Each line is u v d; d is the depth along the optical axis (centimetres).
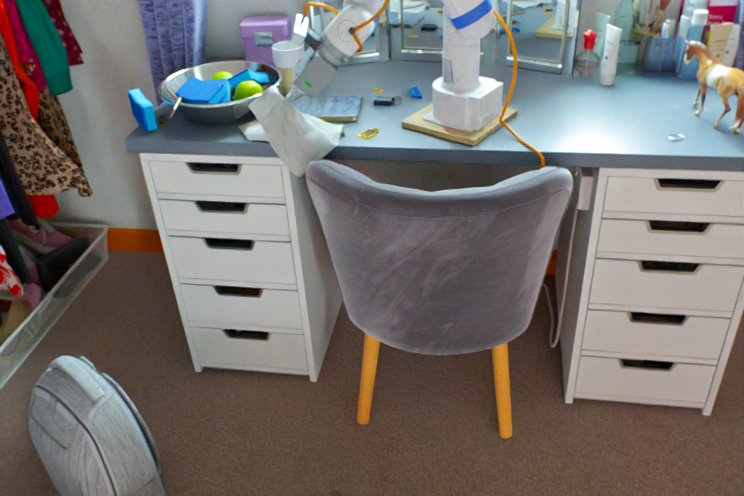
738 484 162.7
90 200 250.2
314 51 148.4
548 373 195.5
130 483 144.8
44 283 224.5
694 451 171.1
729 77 144.5
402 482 167.8
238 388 196.6
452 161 151.7
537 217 138.8
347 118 163.9
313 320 189.5
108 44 215.2
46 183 206.6
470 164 217.6
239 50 209.2
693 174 144.1
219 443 180.5
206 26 200.5
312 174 146.0
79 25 213.2
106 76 221.4
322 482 168.9
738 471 165.7
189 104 158.7
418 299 150.8
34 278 232.1
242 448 178.7
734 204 146.4
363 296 159.5
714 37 167.6
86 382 139.4
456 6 133.6
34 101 198.9
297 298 180.7
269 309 184.4
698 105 162.5
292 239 170.3
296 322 185.4
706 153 142.6
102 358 209.8
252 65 180.8
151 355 209.8
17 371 206.9
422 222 134.1
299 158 154.7
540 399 187.6
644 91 170.9
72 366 141.5
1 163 200.8
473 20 135.1
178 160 163.0
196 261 179.3
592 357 175.5
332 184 141.1
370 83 184.4
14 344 209.5
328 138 153.3
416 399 189.8
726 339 165.6
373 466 172.1
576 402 186.1
